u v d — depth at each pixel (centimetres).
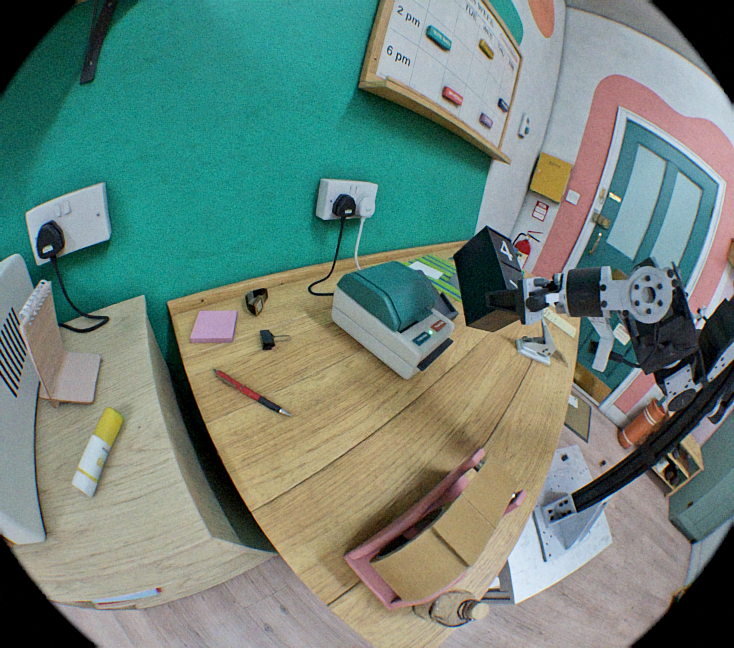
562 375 48.6
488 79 58.0
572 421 127.5
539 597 42.5
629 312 15.7
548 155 122.0
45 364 12.1
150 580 14.6
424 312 41.4
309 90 34.7
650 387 103.4
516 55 56.8
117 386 20.2
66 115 9.4
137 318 29.3
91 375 18.9
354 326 43.7
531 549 34.9
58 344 15.8
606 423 128.2
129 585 11.3
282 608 42.1
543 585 25.8
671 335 13.5
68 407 14.8
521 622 34.2
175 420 28.8
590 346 21.3
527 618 35.1
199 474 26.3
